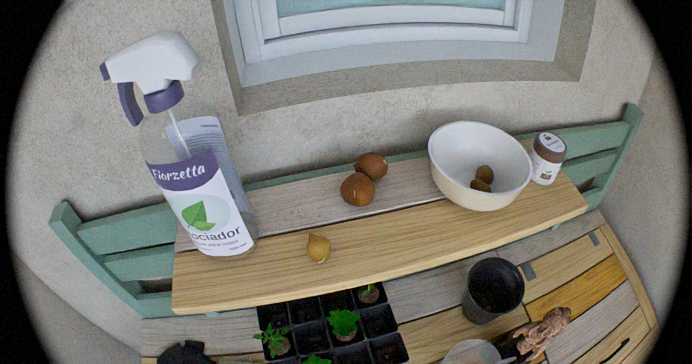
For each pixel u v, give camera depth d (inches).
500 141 14.87
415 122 17.84
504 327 21.72
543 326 14.49
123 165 14.80
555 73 18.34
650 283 21.45
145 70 7.05
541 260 25.52
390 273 12.59
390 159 17.24
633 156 23.92
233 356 21.37
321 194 15.49
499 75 17.34
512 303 20.13
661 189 19.79
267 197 15.53
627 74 17.84
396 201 14.95
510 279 21.42
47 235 16.15
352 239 13.64
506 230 13.38
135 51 6.54
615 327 20.85
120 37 9.92
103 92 11.42
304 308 24.18
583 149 20.50
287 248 13.46
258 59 19.61
